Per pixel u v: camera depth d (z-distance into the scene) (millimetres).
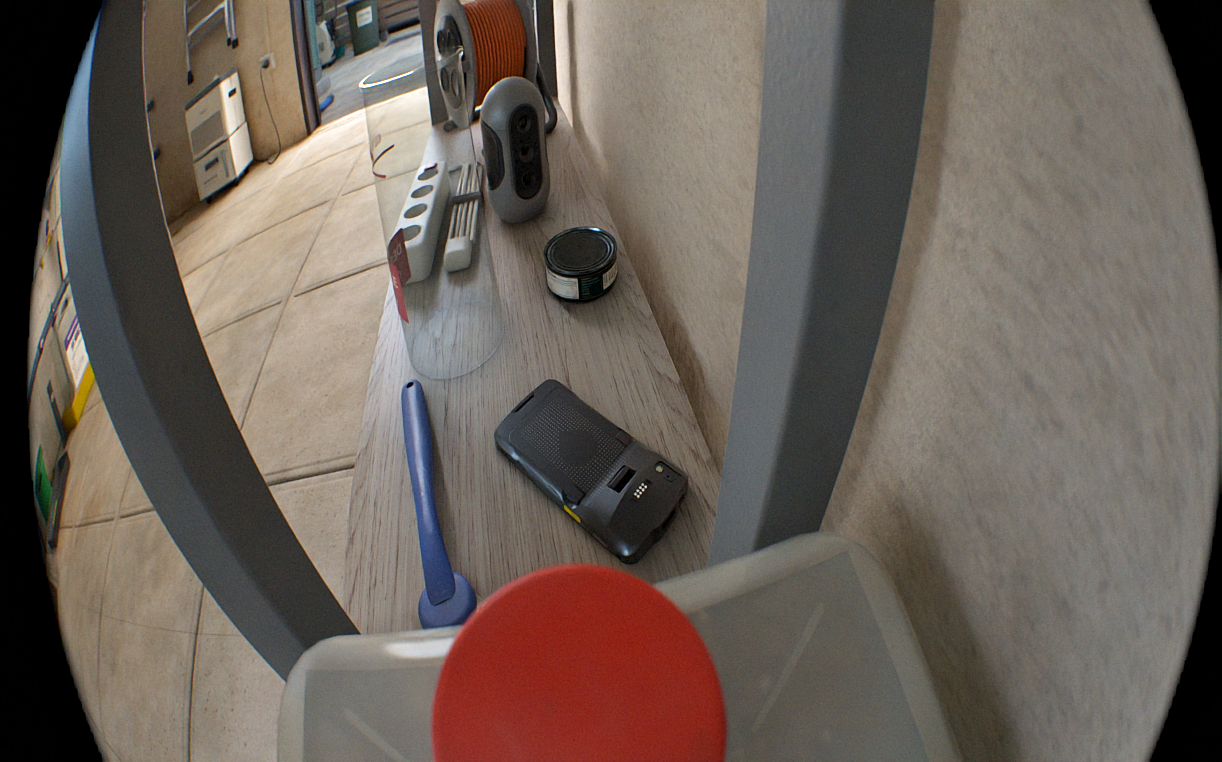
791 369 172
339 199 1288
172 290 111
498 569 333
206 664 382
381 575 323
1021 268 120
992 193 128
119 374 82
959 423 165
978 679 149
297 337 833
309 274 997
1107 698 64
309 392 726
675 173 476
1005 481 139
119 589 381
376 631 294
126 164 69
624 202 718
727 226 377
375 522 354
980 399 151
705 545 343
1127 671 56
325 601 219
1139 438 67
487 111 569
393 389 454
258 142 1867
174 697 323
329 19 4184
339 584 503
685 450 400
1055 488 111
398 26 5230
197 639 400
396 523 354
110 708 199
